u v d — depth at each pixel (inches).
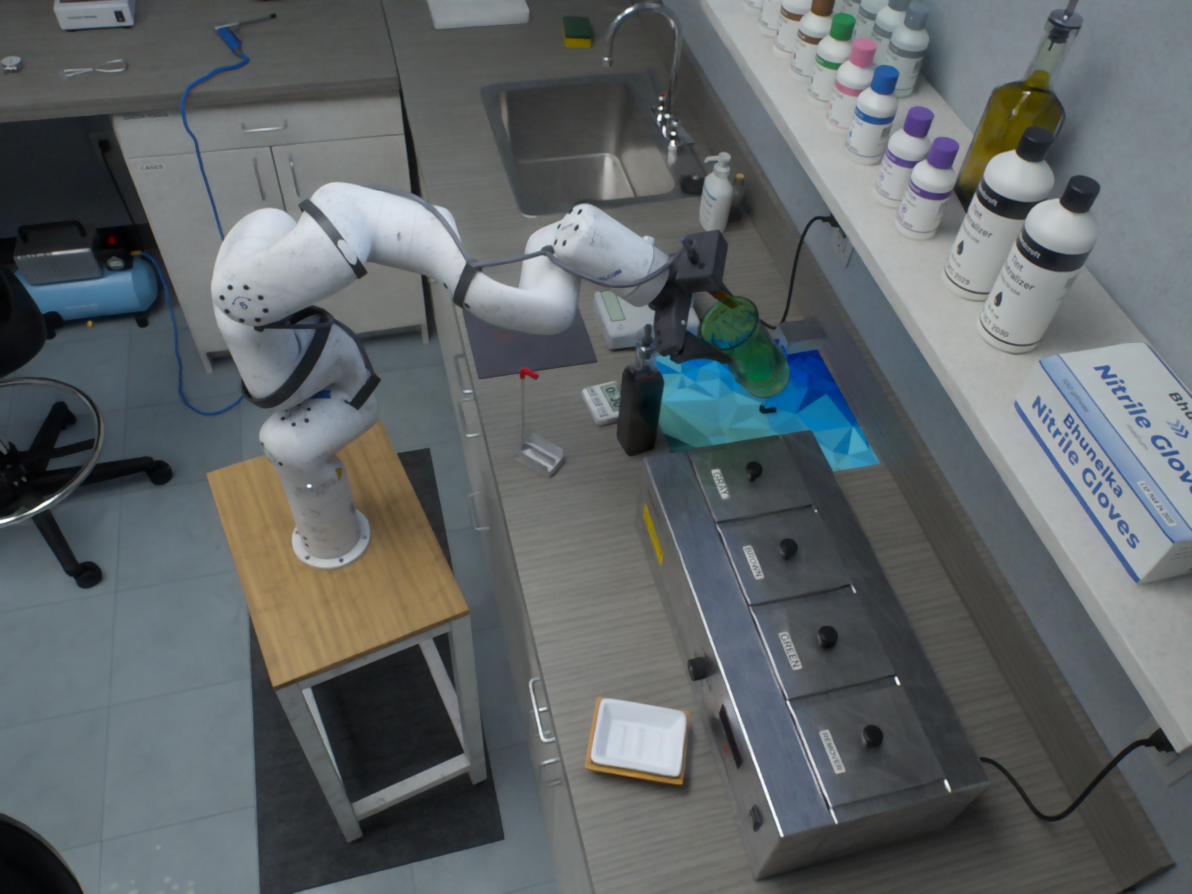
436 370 114.09
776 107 49.78
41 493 95.40
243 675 88.55
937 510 57.60
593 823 47.20
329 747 79.29
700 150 83.86
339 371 52.82
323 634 58.67
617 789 48.33
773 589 48.35
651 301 47.50
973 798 44.61
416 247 44.84
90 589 92.98
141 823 79.83
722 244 45.19
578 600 54.97
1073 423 34.12
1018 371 38.65
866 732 42.82
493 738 86.42
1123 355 35.87
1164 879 44.99
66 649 88.97
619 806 47.80
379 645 58.52
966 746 44.14
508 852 80.36
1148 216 39.49
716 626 47.17
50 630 90.04
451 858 79.76
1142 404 34.31
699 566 49.28
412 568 62.00
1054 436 35.20
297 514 58.22
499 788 83.65
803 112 49.60
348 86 87.61
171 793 81.51
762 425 64.25
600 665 52.52
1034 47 44.31
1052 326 40.50
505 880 78.97
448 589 61.22
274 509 64.13
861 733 43.11
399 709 87.32
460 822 81.40
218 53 88.35
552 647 53.01
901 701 44.99
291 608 59.62
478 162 80.57
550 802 69.88
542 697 62.97
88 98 82.52
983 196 38.01
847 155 47.13
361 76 87.57
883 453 62.92
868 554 50.46
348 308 108.44
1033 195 36.90
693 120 86.74
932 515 58.25
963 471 55.65
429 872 78.96
